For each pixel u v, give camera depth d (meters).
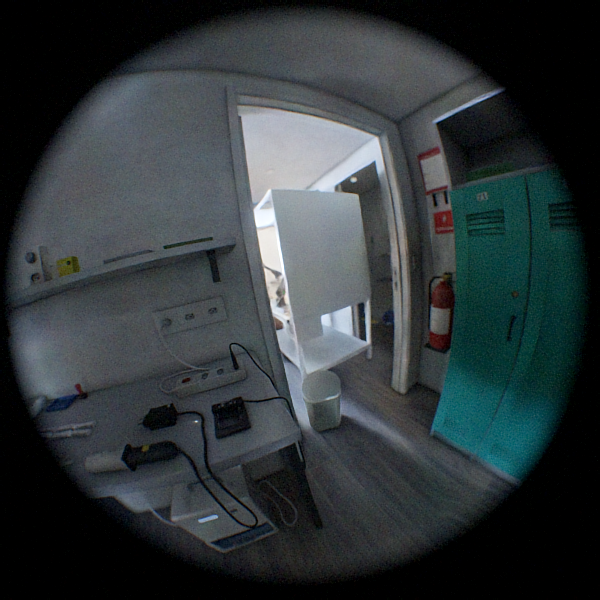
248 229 0.648
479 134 0.509
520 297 0.420
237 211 0.632
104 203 0.418
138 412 0.368
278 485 0.771
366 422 1.136
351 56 0.465
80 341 0.424
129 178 0.443
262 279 0.758
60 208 0.340
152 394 0.453
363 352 2.106
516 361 0.443
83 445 0.224
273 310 1.756
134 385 0.498
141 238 0.500
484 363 0.569
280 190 1.224
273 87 0.592
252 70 0.512
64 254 0.373
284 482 0.788
